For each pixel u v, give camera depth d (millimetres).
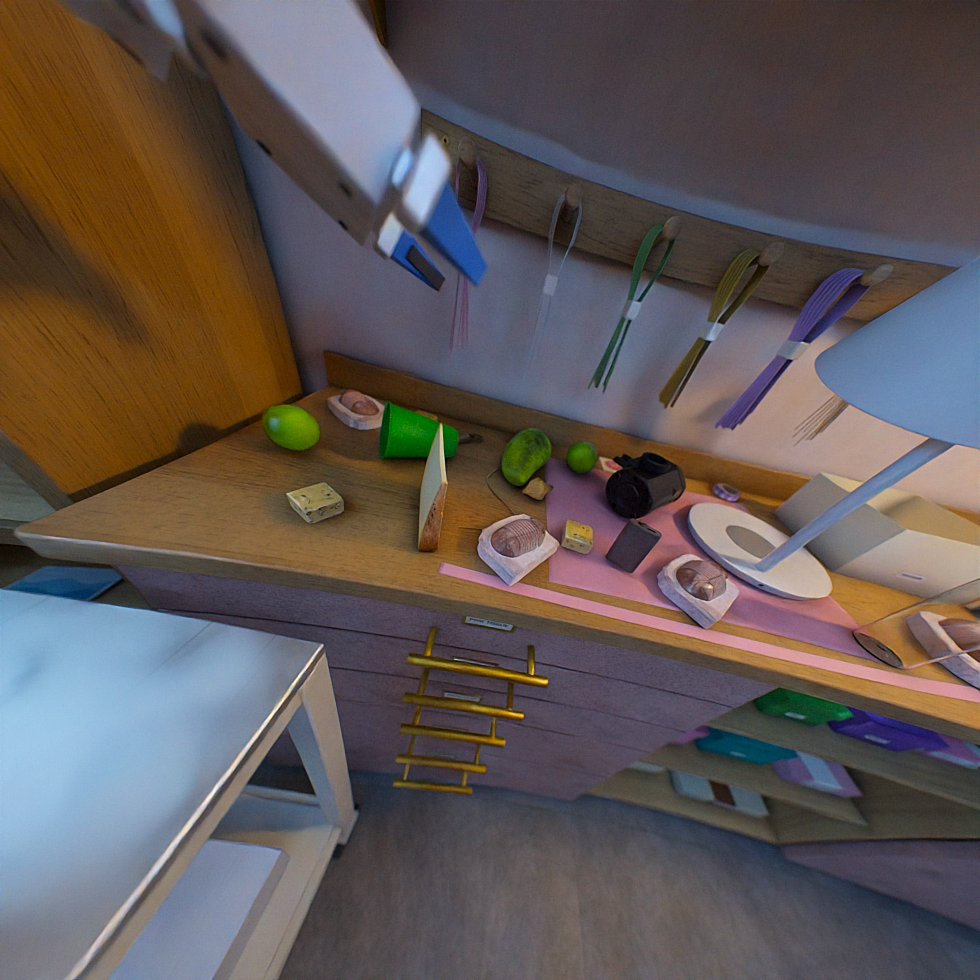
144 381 372
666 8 365
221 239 423
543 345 540
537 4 366
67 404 326
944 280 320
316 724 333
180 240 383
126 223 343
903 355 312
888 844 740
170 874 211
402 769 771
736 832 977
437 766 581
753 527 530
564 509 468
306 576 295
